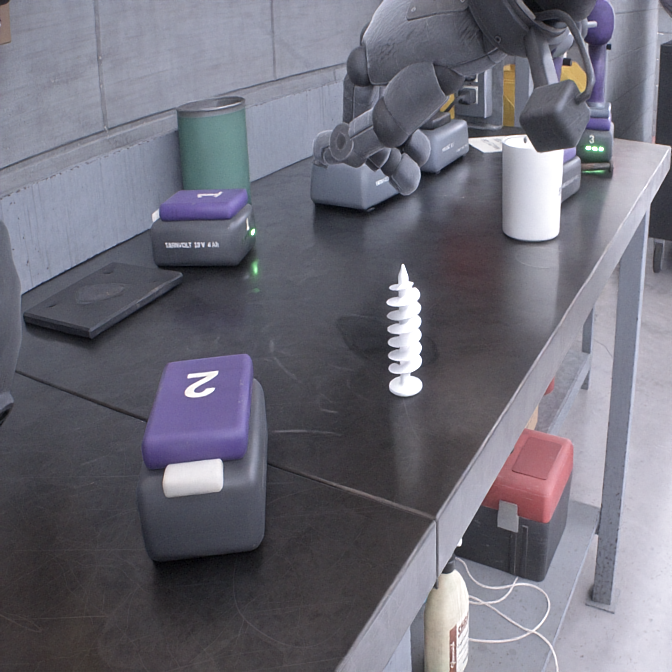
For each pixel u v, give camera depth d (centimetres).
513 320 72.1
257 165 119.9
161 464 41.4
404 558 43.5
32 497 47.4
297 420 56.5
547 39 34.3
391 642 42.3
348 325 71.1
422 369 63.5
